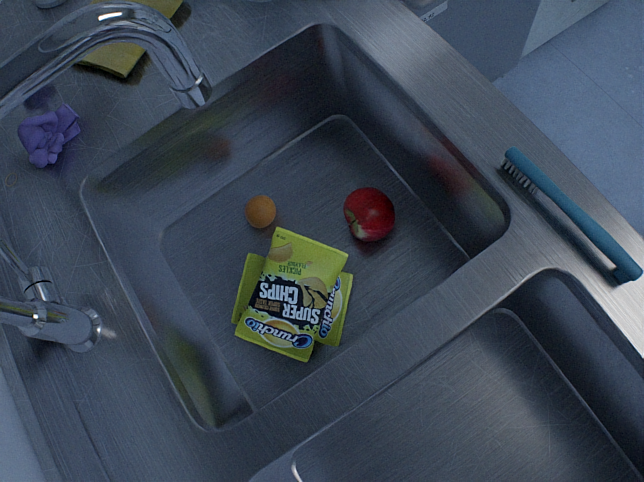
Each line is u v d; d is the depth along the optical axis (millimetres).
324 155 753
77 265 510
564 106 1449
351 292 676
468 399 604
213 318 695
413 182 686
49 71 218
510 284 431
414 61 527
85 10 214
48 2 657
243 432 425
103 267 504
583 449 558
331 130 766
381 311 660
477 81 506
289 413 425
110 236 574
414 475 584
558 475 553
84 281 502
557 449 564
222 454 421
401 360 425
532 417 583
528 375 601
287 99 676
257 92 627
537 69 1508
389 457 596
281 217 730
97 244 514
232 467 416
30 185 559
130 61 574
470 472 574
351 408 420
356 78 634
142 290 560
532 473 560
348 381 426
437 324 430
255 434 423
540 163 464
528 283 514
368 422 615
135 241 654
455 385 613
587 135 1405
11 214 550
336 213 718
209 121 619
